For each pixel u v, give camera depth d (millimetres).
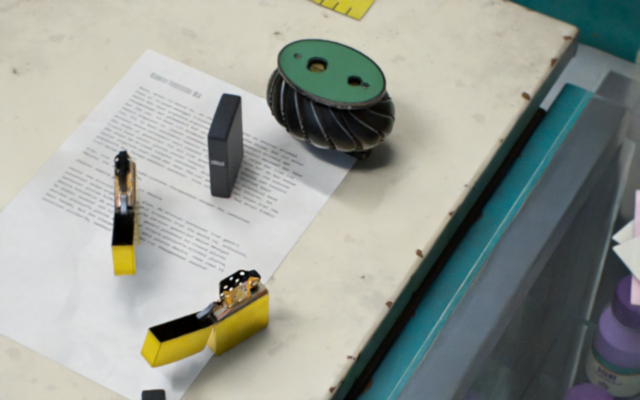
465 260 999
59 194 989
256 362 914
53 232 971
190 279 949
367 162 1005
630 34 2274
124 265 912
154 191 990
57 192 990
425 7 1089
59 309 936
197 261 958
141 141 1015
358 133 966
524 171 1043
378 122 967
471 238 1010
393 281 949
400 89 1043
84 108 1033
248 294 893
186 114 1029
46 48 1065
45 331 927
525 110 1036
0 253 961
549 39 1070
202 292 944
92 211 981
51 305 938
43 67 1054
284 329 928
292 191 991
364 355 928
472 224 1017
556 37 1071
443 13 1085
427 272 981
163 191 990
